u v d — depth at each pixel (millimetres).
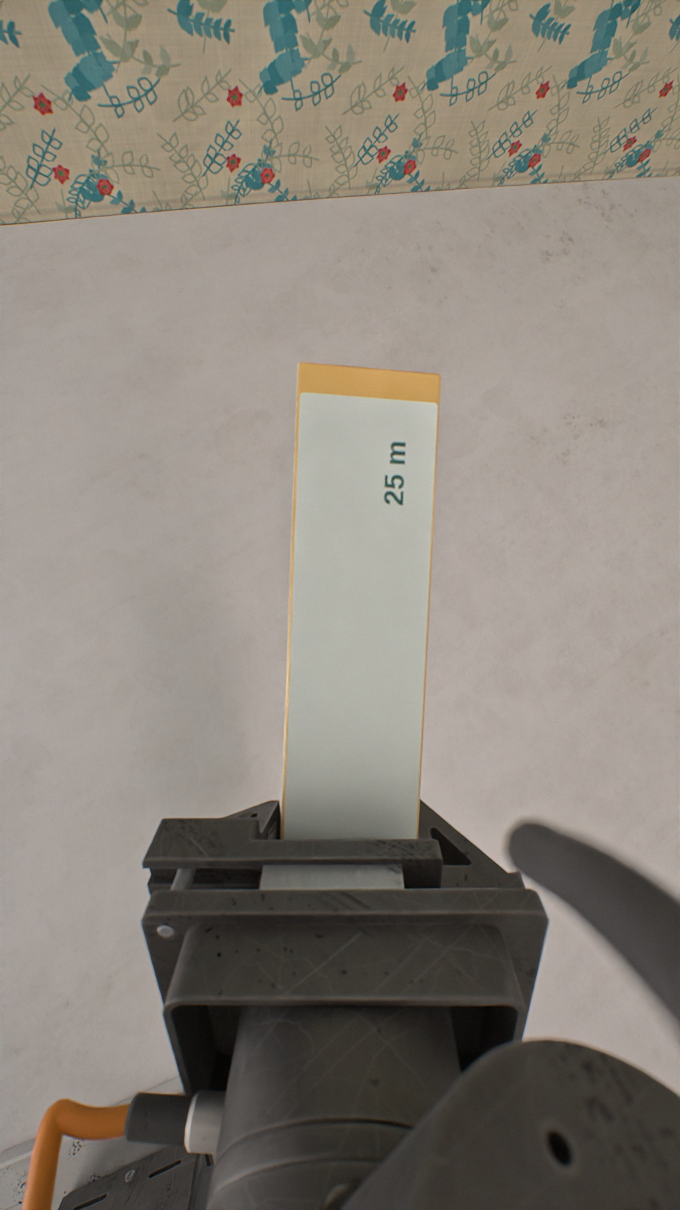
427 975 111
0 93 372
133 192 465
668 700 445
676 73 503
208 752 376
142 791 362
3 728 358
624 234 583
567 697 431
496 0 406
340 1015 106
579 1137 51
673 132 567
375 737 170
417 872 140
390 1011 109
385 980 110
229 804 369
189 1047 122
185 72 393
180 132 431
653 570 476
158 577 401
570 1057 59
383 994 108
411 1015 110
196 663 390
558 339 527
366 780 170
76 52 363
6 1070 311
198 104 416
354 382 162
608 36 454
